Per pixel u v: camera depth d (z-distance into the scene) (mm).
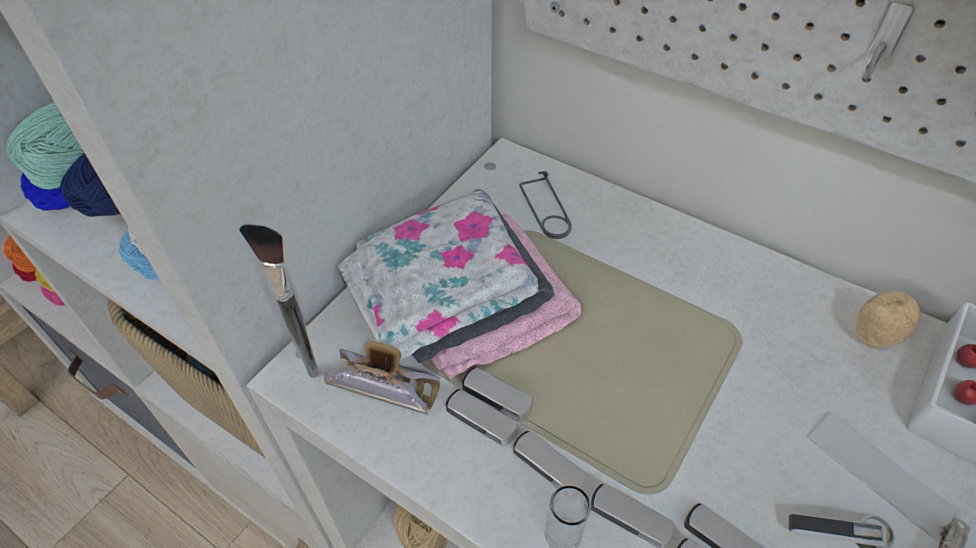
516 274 541
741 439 521
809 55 503
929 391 516
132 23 356
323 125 519
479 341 556
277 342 592
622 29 578
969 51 443
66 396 1415
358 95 538
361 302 569
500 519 483
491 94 754
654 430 525
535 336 575
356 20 499
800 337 582
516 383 553
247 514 1216
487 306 544
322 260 595
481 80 694
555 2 598
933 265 585
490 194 700
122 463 1318
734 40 530
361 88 538
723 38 532
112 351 918
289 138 493
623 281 622
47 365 1465
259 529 1234
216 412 840
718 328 587
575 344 577
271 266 448
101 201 589
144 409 1124
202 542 1219
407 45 564
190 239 455
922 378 555
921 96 478
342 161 558
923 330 586
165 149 407
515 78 719
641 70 624
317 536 887
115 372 999
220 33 404
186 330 615
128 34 357
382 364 527
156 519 1247
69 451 1335
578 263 636
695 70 564
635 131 674
